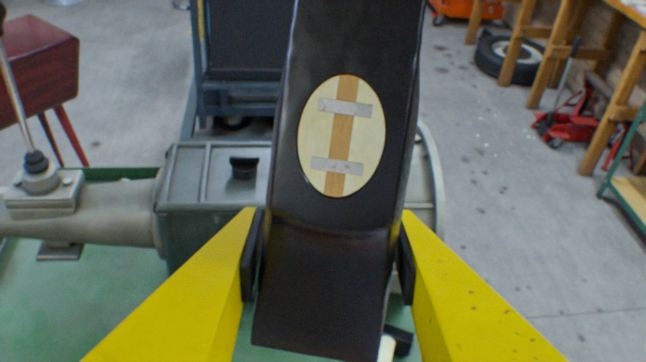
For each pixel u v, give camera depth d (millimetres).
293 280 118
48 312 770
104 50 3238
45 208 700
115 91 2832
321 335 124
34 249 869
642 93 2615
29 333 737
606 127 2326
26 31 1706
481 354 84
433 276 108
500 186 2396
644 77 2594
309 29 98
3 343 719
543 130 2727
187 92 2873
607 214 2290
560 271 1986
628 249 2113
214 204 675
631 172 2579
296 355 750
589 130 2686
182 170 733
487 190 2364
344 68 99
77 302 790
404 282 119
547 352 84
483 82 3253
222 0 1887
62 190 704
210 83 2077
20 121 638
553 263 2019
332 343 125
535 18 3681
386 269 115
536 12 3660
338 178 103
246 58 2052
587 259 2049
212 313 94
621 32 2761
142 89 2868
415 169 701
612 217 2276
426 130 736
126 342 85
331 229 106
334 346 125
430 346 98
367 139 101
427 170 699
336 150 102
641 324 1797
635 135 2679
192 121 2272
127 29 3523
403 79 98
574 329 1766
